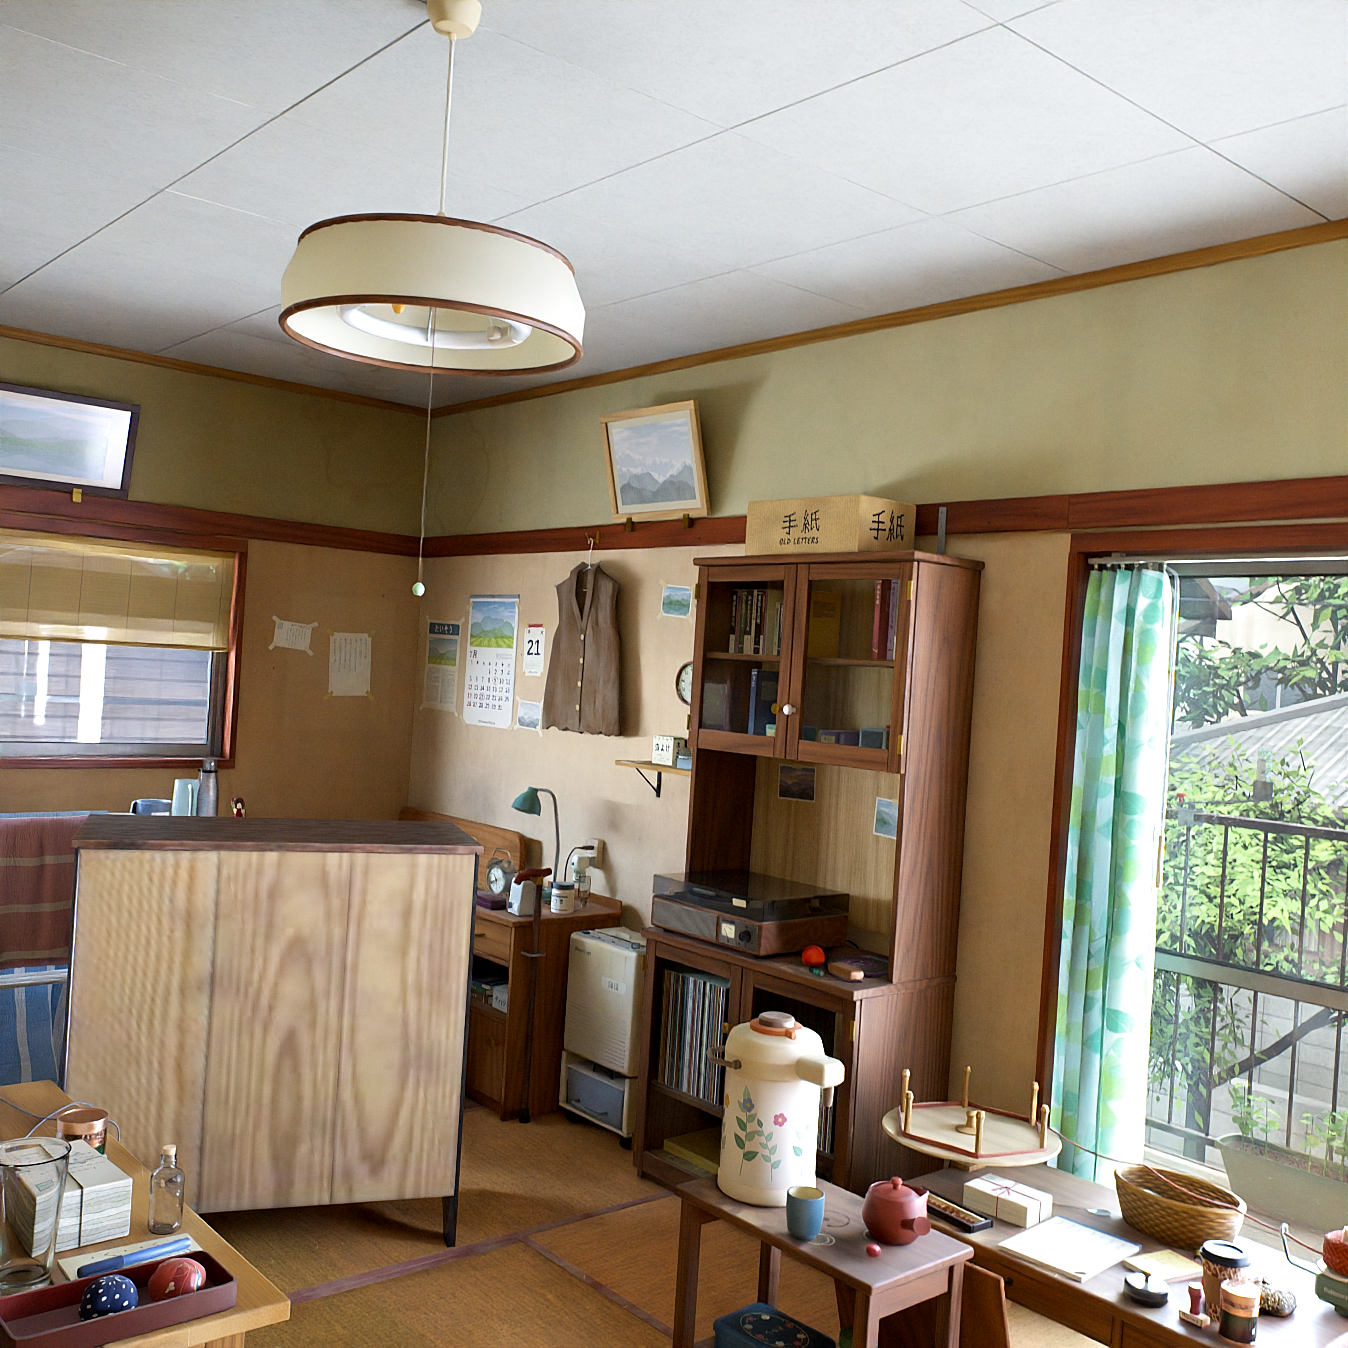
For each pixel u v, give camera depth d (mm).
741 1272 3199
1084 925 3177
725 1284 3131
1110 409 3163
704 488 4169
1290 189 2614
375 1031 3168
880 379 3709
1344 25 1975
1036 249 3060
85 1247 1582
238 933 3063
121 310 4175
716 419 4218
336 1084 3142
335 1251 3177
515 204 2978
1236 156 2472
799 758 3473
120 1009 2986
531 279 1919
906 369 3640
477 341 2189
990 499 3386
